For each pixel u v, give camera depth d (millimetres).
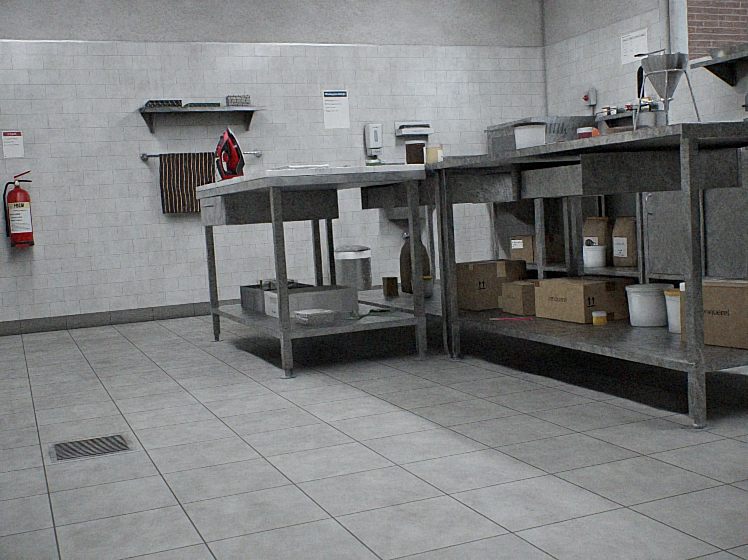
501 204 7538
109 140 6299
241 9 6616
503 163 3836
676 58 2892
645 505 2027
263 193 4691
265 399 3457
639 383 3328
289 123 6795
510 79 7510
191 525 2080
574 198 4251
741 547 1756
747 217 4874
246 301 4984
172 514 2167
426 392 3403
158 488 2386
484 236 7491
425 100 7219
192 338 5374
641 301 3377
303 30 6806
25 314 6146
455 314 4036
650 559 1727
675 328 3182
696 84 6010
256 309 4811
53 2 6117
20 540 2049
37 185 6133
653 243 5567
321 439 2796
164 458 2685
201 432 2985
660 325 3374
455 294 4030
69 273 6243
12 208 5935
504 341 4522
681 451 2428
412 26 7149
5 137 6037
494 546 1841
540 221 6713
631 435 2620
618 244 6285
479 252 7481
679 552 1751
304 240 6889
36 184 6130
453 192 4693
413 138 7196
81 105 6216
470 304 4247
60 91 6159
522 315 3909
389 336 4949
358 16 6970
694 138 2566
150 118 6391
